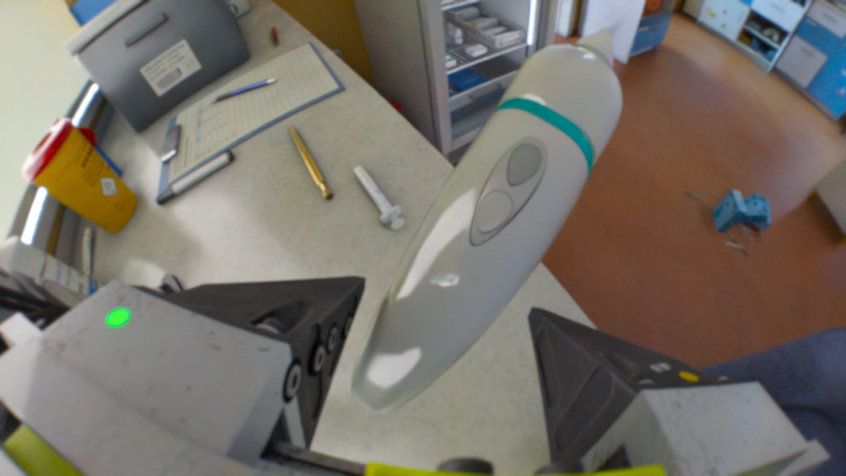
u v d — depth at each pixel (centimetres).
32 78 29.4
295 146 35.5
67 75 40.8
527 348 21.6
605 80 7.6
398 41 101.4
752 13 166.3
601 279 108.5
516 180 7.4
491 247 7.5
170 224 32.5
